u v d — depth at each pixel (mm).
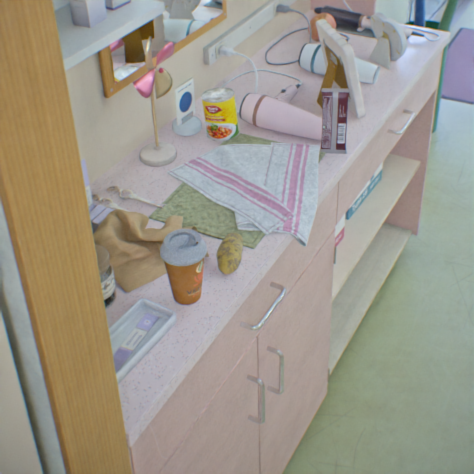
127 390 1136
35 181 760
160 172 1631
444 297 2510
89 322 913
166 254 1224
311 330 1796
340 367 2264
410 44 2173
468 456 2010
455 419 2106
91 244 875
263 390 1480
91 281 894
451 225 2835
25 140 732
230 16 1955
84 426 965
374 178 2344
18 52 695
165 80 1589
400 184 2384
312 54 1976
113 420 1027
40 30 713
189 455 1325
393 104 1882
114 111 1608
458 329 2389
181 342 1215
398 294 2524
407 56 2106
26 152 738
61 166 790
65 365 891
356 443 2044
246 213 1477
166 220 1444
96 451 1008
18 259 778
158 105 1755
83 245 861
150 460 1190
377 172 2354
